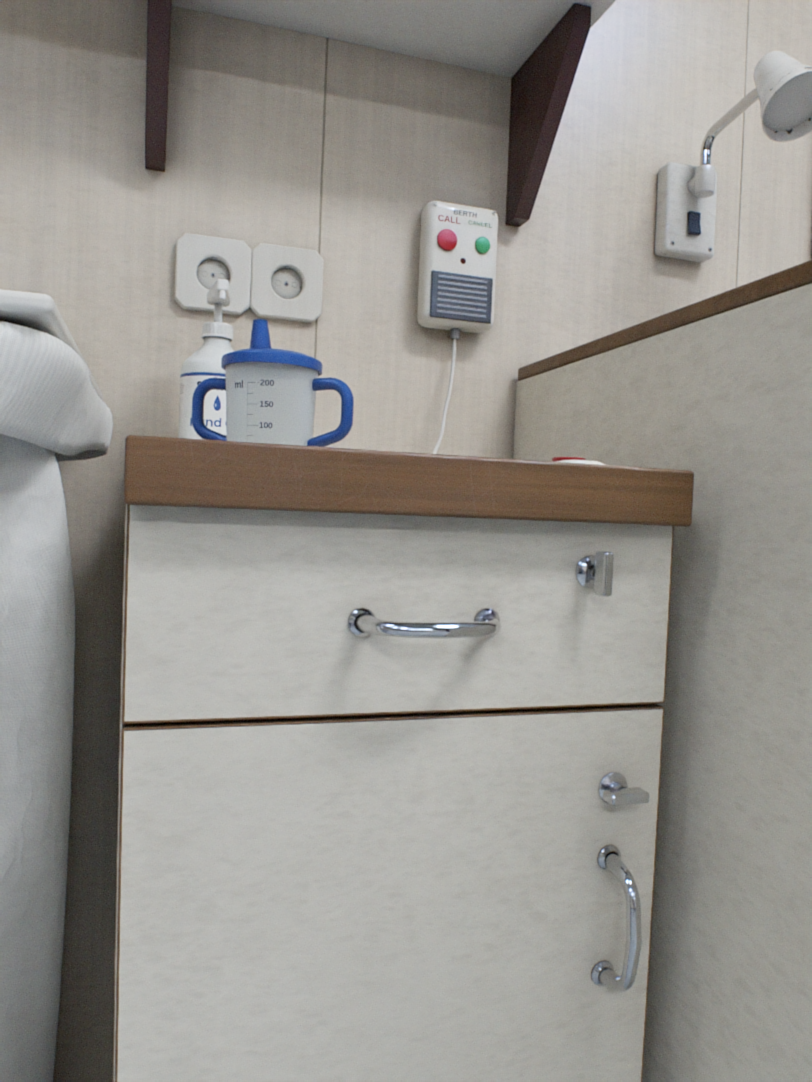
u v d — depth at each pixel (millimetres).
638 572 637
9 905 603
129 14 881
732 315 639
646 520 612
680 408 700
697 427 677
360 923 581
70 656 621
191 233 912
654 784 651
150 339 904
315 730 565
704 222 1078
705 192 1044
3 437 536
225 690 545
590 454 846
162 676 532
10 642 562
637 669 641
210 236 909
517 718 611
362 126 964
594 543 624
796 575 567
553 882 627
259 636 550
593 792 634
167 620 531
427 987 599
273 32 928
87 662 899
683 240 1070
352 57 957
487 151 1013
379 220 976
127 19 880
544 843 623
